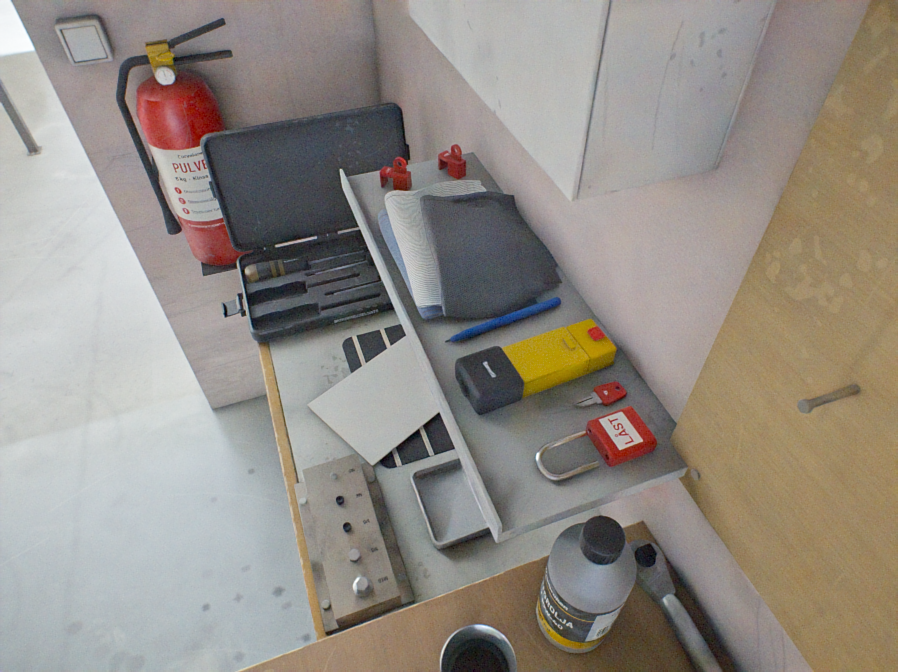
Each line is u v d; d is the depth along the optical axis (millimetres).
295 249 1133
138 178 1325
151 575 1544
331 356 980
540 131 420
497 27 442
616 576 489
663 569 621
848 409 356
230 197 1068
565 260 699
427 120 1079
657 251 525
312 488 781
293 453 856
